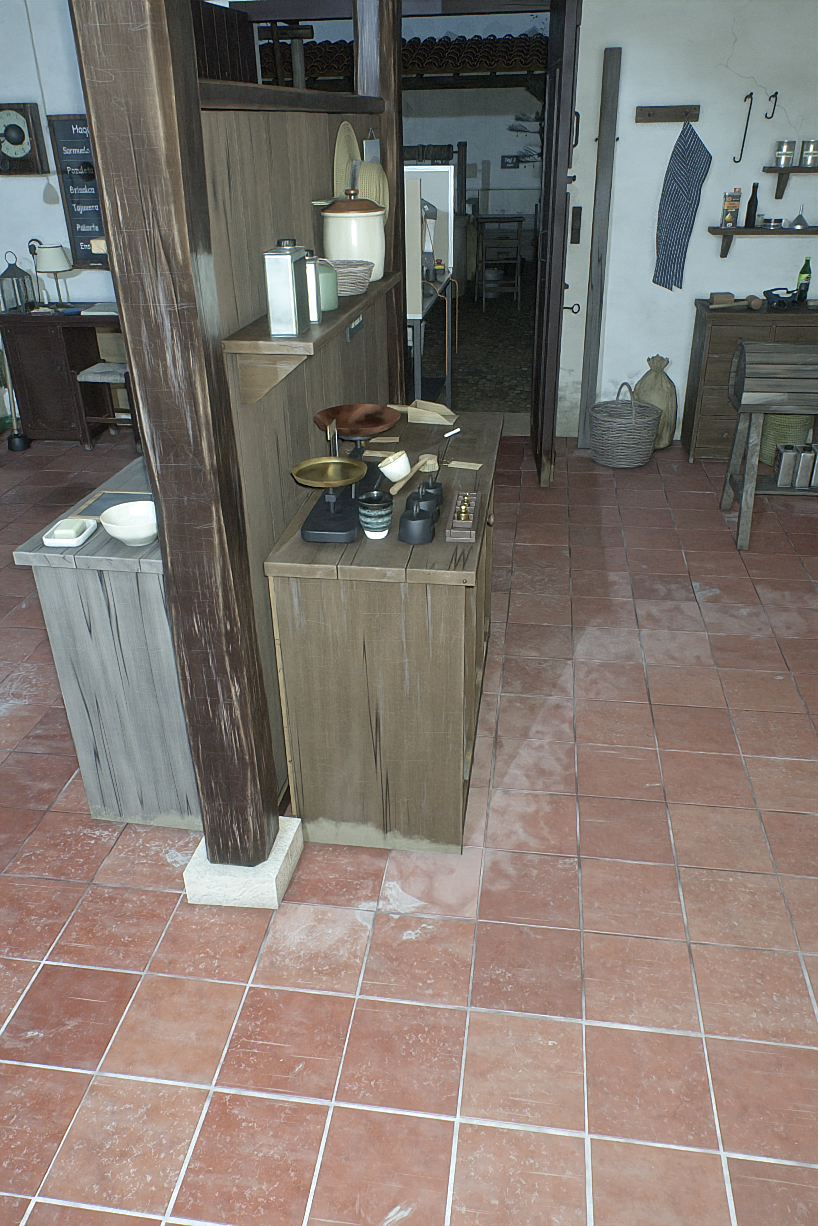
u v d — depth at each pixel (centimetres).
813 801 256.0
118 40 142.2
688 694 304.6
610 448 497.5
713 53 453.2
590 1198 163.0
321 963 209.6
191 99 153.5
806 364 377.2
